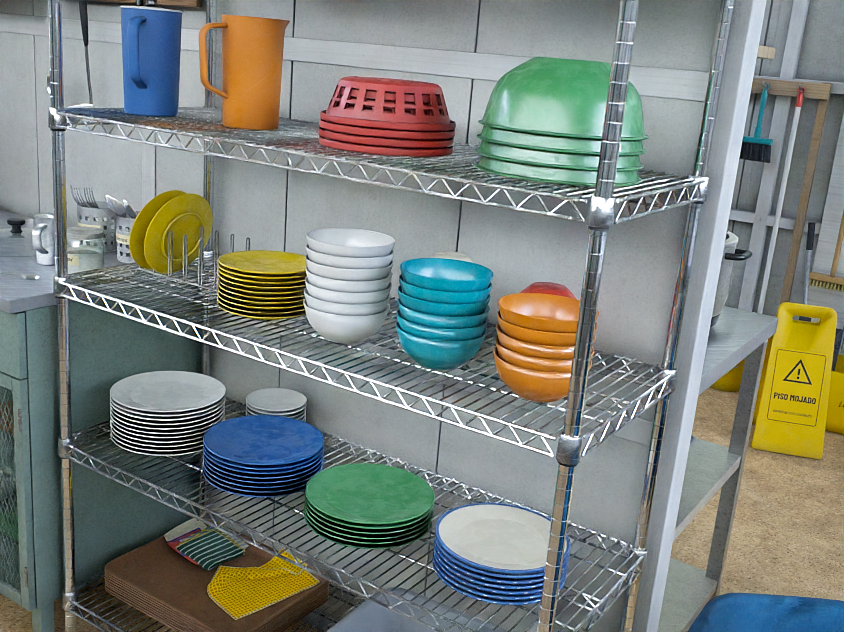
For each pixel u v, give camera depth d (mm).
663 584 1891
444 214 1950
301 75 2092
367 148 1553
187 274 2097
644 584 1846
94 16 2436
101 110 1939
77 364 2105
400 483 1866
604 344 1802
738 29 1555
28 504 2080
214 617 2049
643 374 1668
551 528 1403
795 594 2735
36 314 1988
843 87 4244
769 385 3750
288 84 2117
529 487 1958
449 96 1890
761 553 2953
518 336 1440
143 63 1849
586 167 1377
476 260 1927
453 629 2007
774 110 4425
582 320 1308
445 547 1600
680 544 2967
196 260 2227
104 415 2203
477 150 1489
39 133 2656
